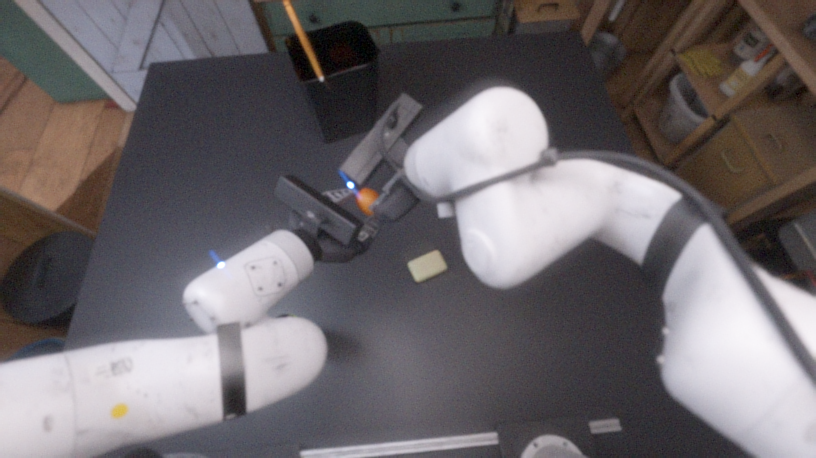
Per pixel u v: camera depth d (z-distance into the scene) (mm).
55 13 1474
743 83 1355
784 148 1258
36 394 231
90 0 1440
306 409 694
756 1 1179
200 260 829
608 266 808
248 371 302
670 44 1617
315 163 940
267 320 389
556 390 702
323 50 883
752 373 155
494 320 761
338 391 707
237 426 683
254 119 1008
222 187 913
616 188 276
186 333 759
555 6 1507
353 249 489
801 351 142
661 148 1705
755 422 155
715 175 1442
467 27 1397
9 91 2132
